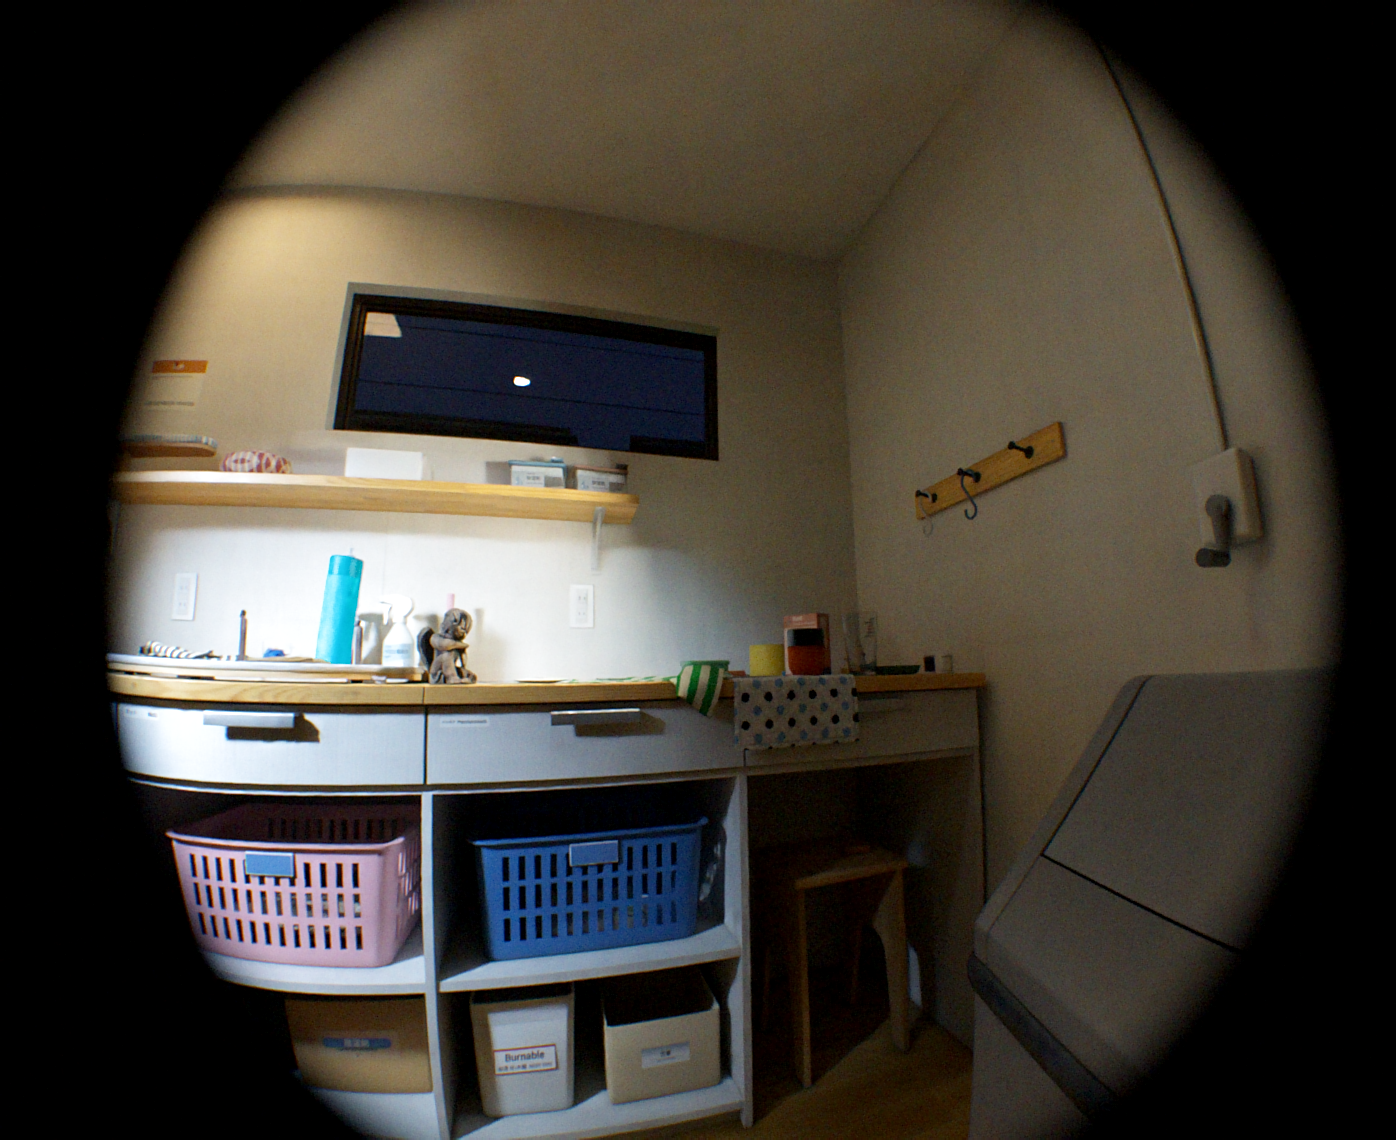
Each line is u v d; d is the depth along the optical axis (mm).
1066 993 324
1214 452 787
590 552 1626
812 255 2011
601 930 1080
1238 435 747
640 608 1647
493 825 1284
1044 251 1116
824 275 2032
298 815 1172
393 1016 969
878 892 1349
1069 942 352
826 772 1751
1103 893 355
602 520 1606
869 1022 1343
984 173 1283
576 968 964
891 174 1640
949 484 1412
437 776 920
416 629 1455
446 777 924
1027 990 364
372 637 1417
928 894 1396
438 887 952
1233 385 750
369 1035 945
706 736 1072
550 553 1591
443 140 1449
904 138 1507
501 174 1595
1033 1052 337
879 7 1133
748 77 1331
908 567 1601
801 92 1374
